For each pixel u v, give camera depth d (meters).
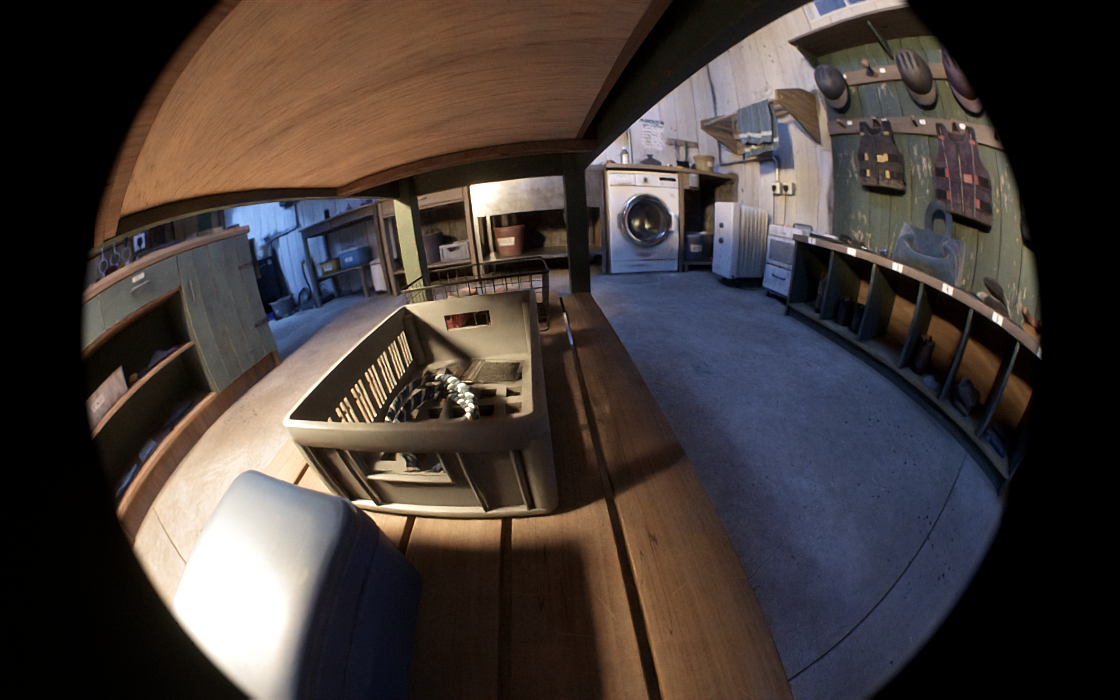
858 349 0.761
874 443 0.392
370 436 0.176
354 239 2.429
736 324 1.189
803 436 0.517
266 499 0.103
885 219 0.644
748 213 1.527
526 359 0.528
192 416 0.398
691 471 0.275
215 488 0.286
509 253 2.263
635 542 0.208
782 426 0.570
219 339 0.630
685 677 0.076
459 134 0.359
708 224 2.520
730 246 1.636
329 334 1.475
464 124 0.319
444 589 0.163
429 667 0.087
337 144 0.237
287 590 0.052
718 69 1.485
